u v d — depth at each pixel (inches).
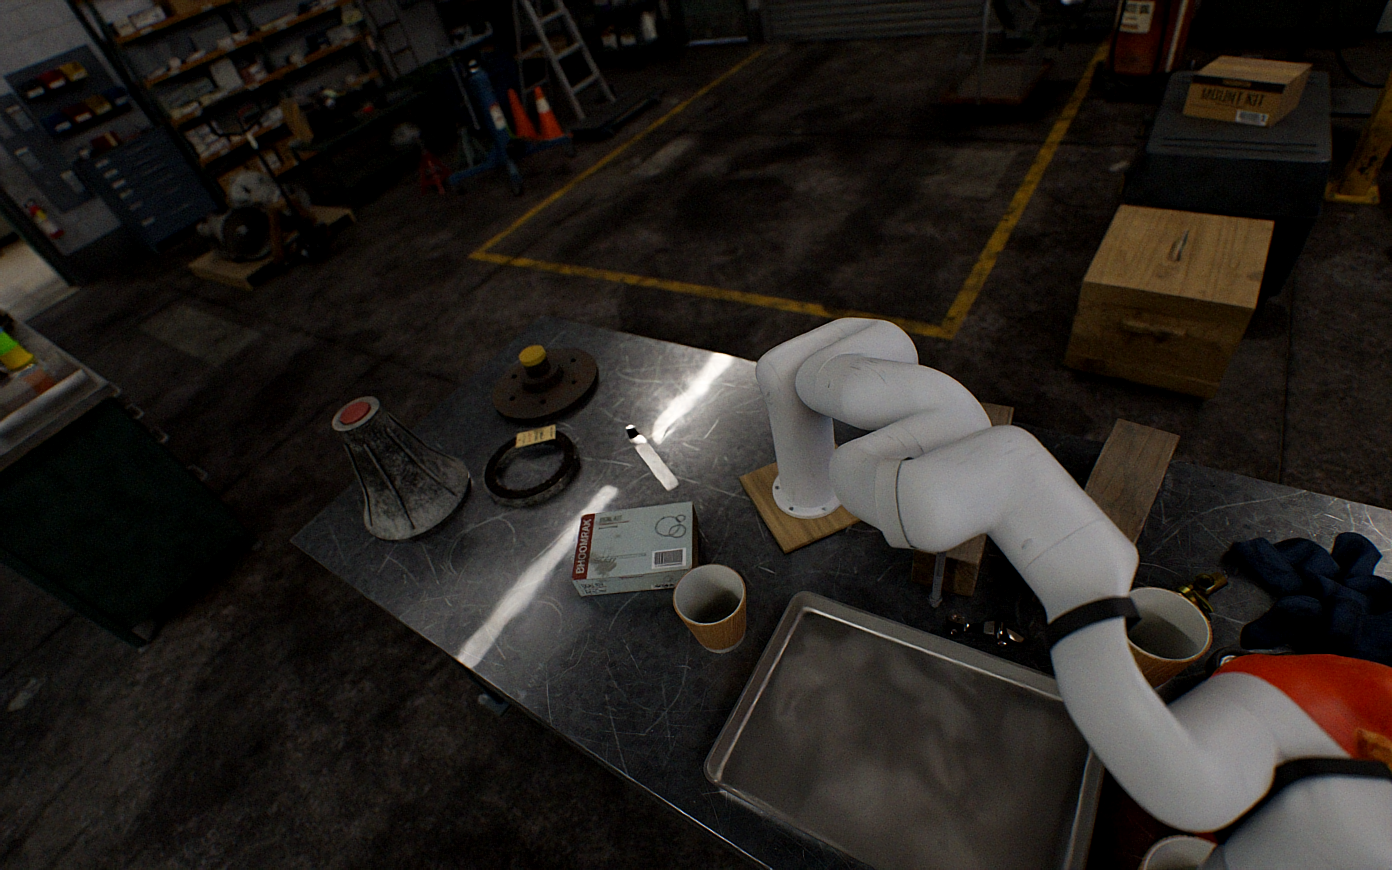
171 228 240.79
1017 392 92.67
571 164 200.15
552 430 54.42
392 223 200.24
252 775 76.20
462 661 41.62
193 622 96.88
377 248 188.11
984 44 146.03
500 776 69.95
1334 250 98.52
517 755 71.27
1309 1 108.69
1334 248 98.85
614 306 133.77
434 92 241.82
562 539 47.14
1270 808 15.93
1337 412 77.74
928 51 205.50
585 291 140.92
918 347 104.29
